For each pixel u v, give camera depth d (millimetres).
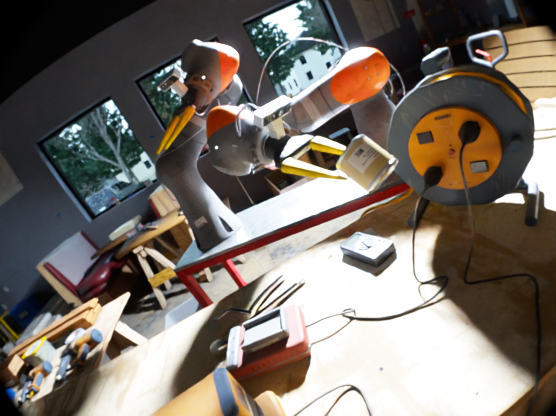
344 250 710
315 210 1075
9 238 4037
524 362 326
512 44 1770
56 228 4192
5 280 4198
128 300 3778
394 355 435
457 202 613
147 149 4190
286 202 1301
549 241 456
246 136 603
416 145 584
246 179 4680
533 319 366
